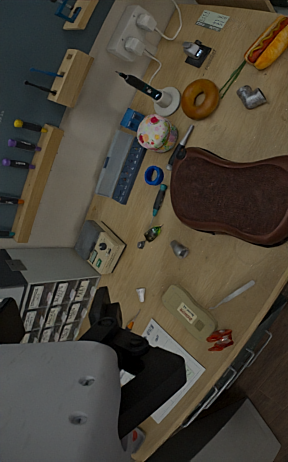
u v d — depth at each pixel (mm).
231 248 619
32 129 613
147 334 749
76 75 599
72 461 61
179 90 715
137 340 136
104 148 845
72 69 585
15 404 80
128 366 138
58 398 84
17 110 593
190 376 660
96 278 872
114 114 806
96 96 735
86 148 801
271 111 565
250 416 1269
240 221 516
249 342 961
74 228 923
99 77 709
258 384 1394
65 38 573
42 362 105
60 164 769
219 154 643
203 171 568
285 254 544
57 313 806
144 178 751
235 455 1023
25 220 703
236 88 616
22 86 571
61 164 771
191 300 658
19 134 627
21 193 709
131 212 803
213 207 552
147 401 103
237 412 1243
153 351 131
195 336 644
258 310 573
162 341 718
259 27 571
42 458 60
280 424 1280
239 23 603
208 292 649
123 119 770
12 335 179
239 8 600
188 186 579
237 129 615
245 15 592
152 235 727
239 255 606
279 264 551
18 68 542
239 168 529
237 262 609
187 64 700
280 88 550
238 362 1112
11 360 107
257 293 577
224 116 635
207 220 571
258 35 575
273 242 509
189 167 588
